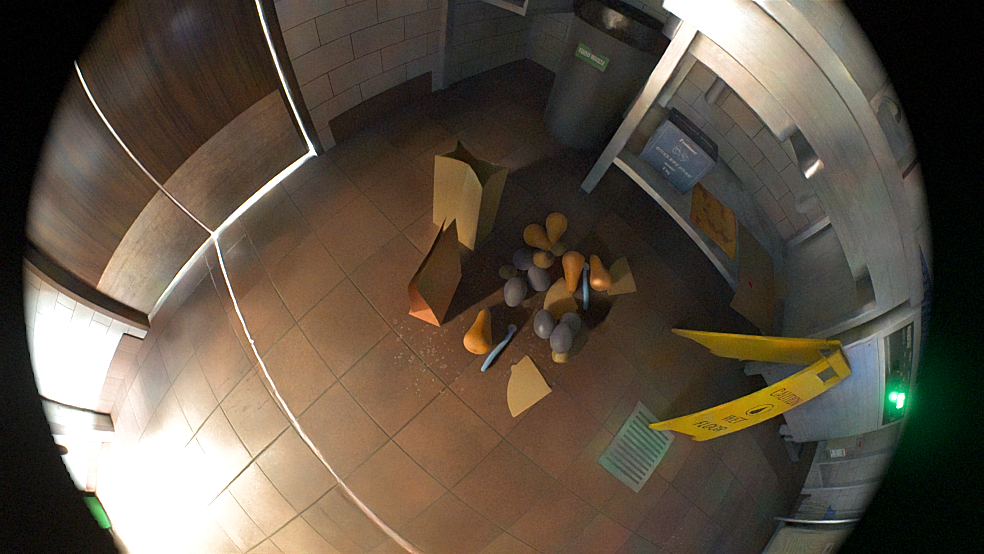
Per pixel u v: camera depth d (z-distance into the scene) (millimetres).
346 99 775
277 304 676
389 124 957
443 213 747
